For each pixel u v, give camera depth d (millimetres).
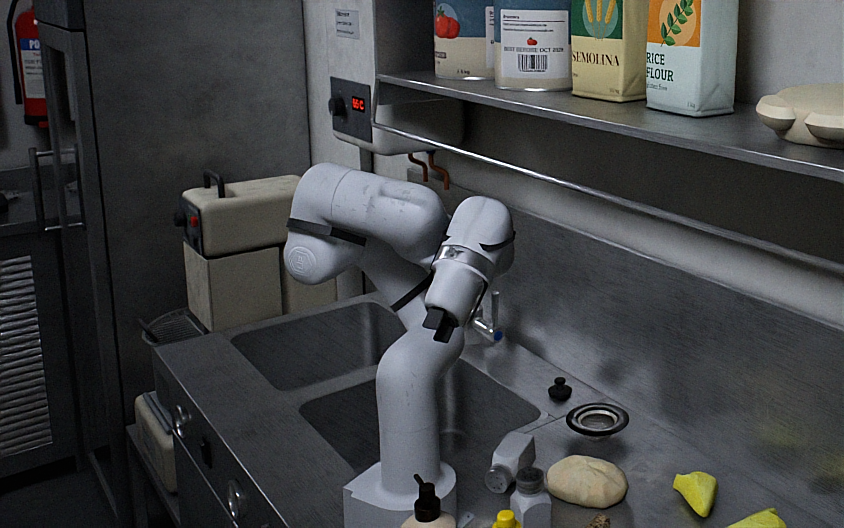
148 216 2293
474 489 1275
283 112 2505
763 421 1279
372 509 1115
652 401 1470
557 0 1325
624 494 1243
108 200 2222
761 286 1269
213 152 2385
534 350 1736
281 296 2145
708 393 1362
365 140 1742
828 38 1132
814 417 1204
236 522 1466
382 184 1076
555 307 1662
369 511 1118
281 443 1392
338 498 1248
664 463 1352
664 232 1418
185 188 2348
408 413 1102
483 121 1813
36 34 2779
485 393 1660
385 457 1122
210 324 2036
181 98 2309
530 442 1320
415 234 1057
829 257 1169
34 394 2713
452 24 1472
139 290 2304
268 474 1305
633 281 1473
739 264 1298
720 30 1101
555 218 1651
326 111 2457
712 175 1320
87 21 2134
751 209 1267
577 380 1628
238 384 1590
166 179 2311
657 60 1152
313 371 1945
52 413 2744
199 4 2307
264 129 2473
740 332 1294
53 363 2726
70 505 2653
